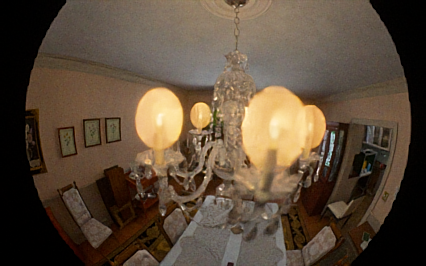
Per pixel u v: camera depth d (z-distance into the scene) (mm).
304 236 1109
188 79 2352
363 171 1386
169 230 798
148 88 2202
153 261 415
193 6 496
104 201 1062
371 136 1655
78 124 860
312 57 855
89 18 250
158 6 446
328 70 973
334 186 1458
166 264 448
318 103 2657
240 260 573
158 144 260
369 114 801
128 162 1790
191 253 638
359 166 1406
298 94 2660
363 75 620
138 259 326
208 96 3630
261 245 725
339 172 1435
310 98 2804
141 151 2136
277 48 903
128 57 1093
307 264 342
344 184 1272
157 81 2350
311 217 1530
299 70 1262
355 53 431
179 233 886
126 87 1666
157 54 1153
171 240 775
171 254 576
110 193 1227
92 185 964
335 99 1817
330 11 252
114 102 1470
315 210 1548
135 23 549
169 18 588
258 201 198
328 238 401
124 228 1112
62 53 332
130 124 1850
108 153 1378
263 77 1855
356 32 239
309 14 372
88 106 1009
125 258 257
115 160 1506
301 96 2825
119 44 760
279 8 426
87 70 867
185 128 3877
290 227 1451
